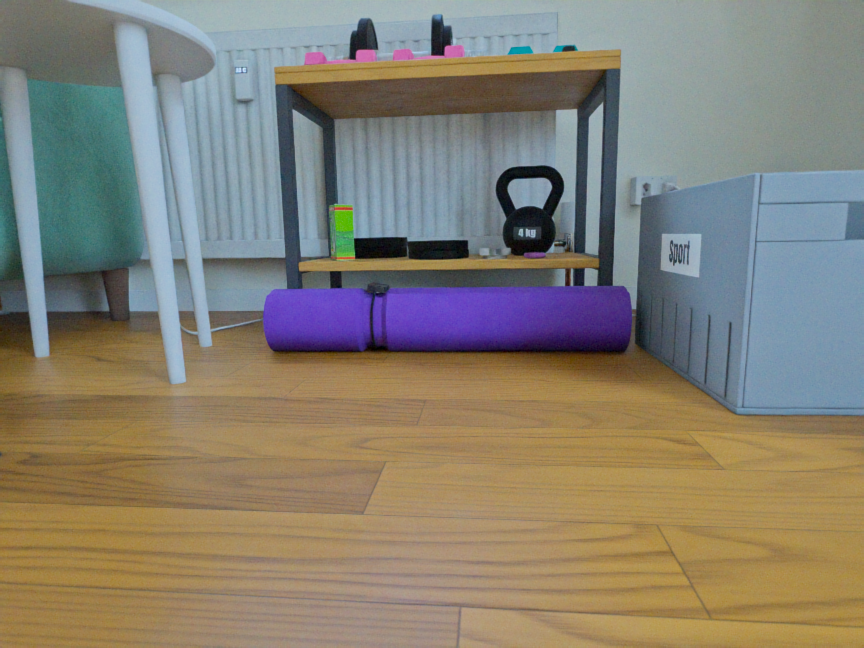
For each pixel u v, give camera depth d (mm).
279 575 335
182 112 959
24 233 929
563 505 414
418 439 552
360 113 1262
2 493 451
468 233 1355
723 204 635
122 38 708
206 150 1388
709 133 1354
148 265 1557
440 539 371
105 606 310
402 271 1487
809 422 580
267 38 1325
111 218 1264
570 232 1426
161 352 997
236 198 1403
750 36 1309
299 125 1358
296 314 927
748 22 1305
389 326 915
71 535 385
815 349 589
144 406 678
